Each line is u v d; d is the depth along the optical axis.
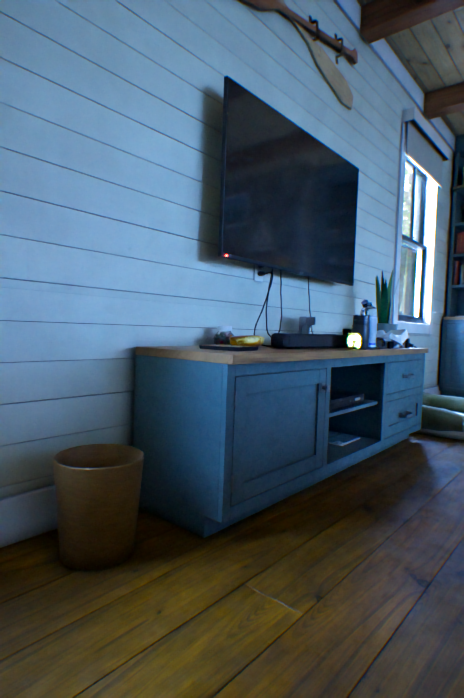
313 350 1.782
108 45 1.468
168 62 1.665
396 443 2.641
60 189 1.367
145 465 1.557
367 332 2.065
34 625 0.951
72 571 1.163
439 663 0.883
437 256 4.385
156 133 1.640
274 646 0.914
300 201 2.187
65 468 1.149
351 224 2.627
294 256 2.172
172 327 1.752
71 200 1.397
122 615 0.994
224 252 1.777
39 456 1.362
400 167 3.473
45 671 0.827
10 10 1.229
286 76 2.254
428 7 2.562
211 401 1.348
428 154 3.878
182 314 1.789
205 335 1.899
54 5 1.323
